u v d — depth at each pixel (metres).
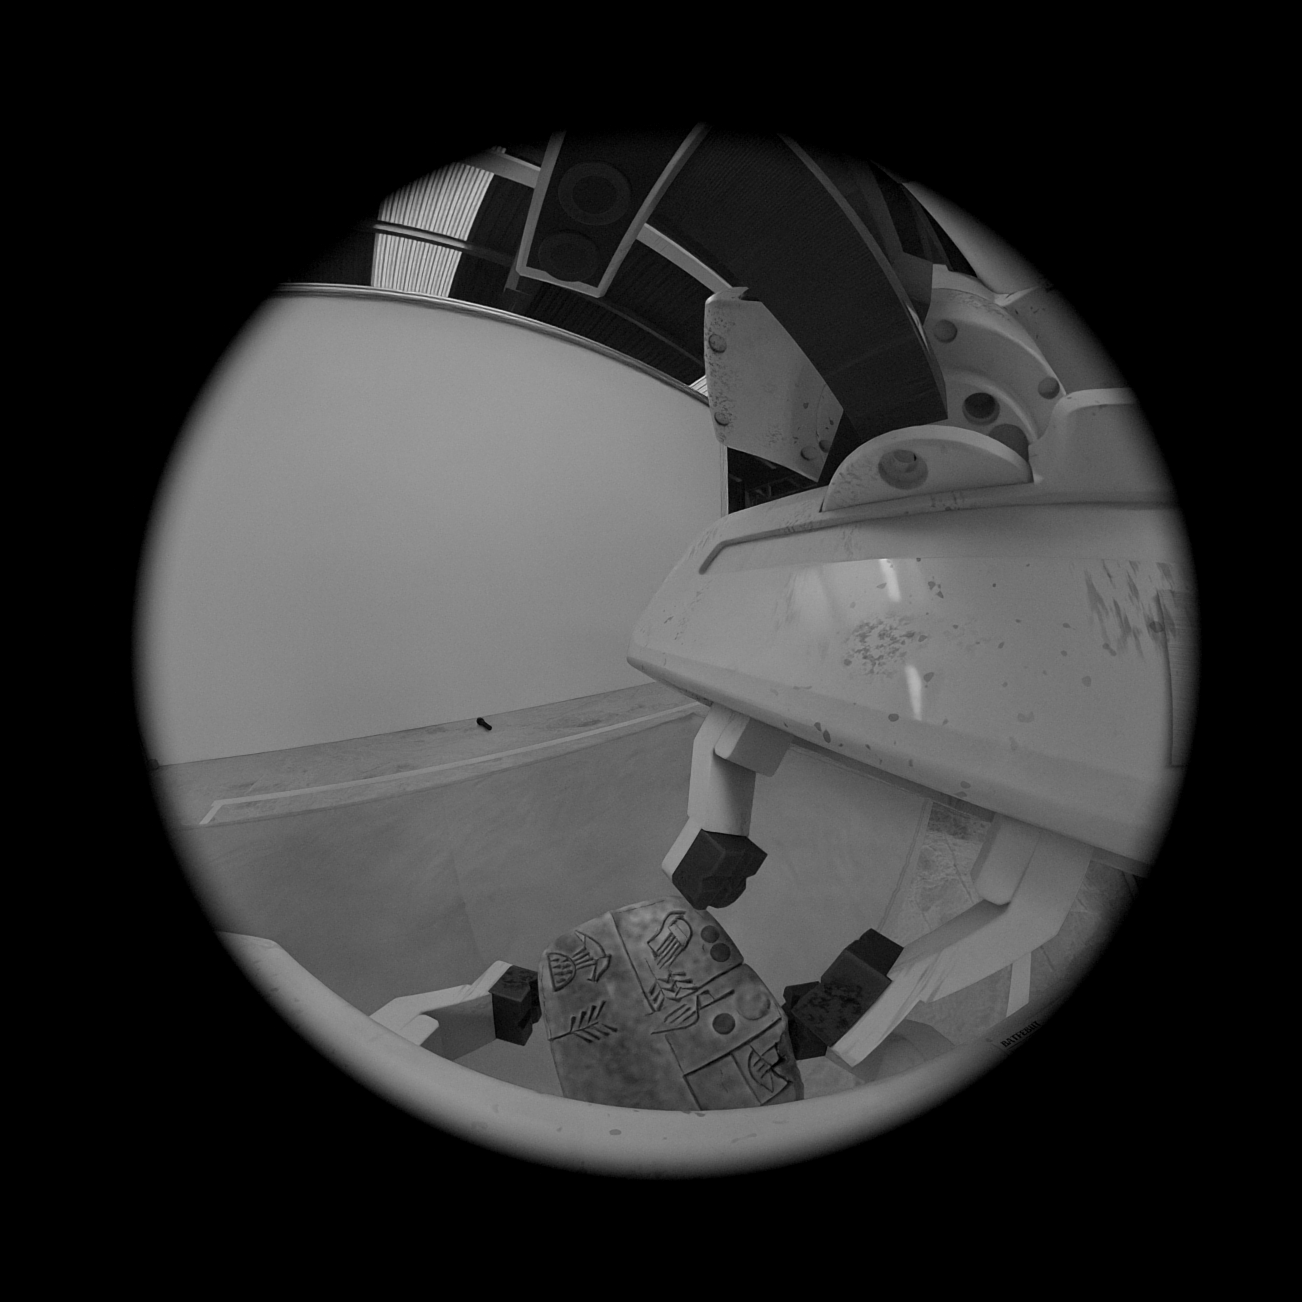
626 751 0.515
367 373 0.320
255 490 0.240
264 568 0.286
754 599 0.078
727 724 0.074
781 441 0.099
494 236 1.228
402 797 0.316
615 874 0.255
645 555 0.864
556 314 2.512
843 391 0.050
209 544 0.192
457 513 0.532
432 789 0.348
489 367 0.483
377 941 0.124
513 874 0.238
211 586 0.208
